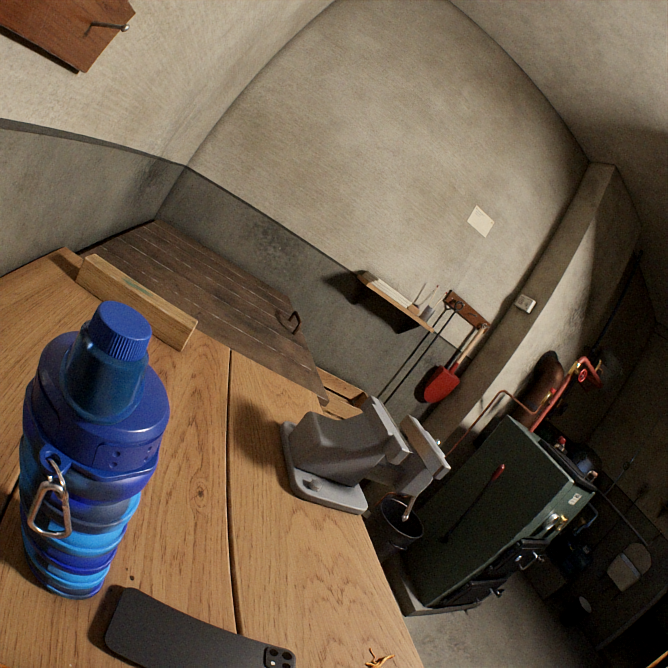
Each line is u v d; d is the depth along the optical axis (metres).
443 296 1.760
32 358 0.307
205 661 0.152
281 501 0.418
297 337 1.178
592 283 1.750
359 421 0.545
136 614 0.158
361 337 1.812
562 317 1.771
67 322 0.413
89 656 0.098
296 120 1.378
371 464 0.505
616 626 1.200
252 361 0.748
